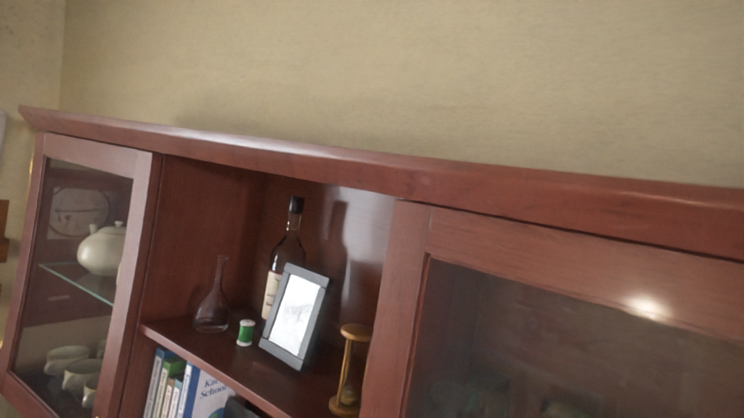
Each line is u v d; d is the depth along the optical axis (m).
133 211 0.941
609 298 0.414
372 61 0.980
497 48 0.811
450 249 0.508
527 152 0.768
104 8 1.728
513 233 0.466
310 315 0.838
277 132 1.156
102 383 0.962
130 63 1.613
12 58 1.820
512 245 0.466
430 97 0.887
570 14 0.743
